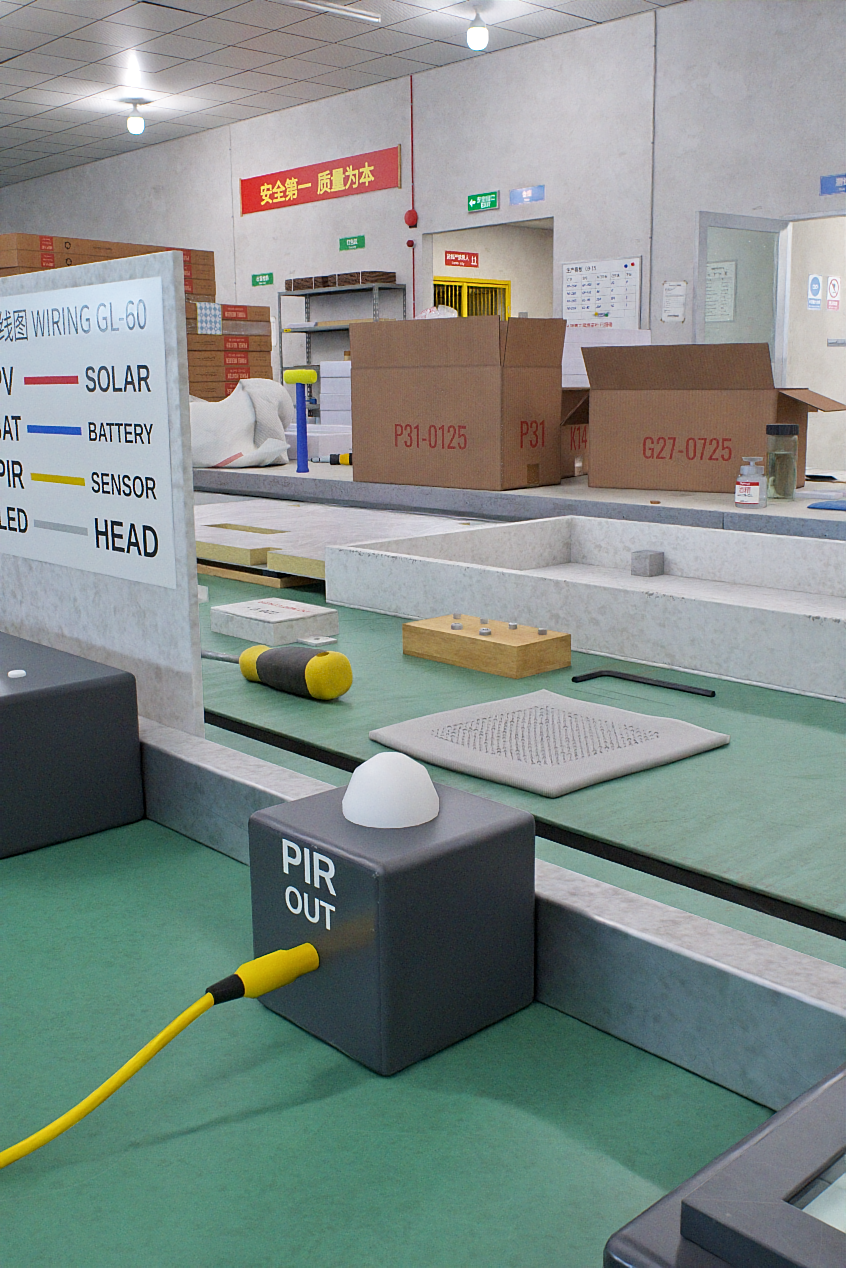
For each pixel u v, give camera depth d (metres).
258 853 0.412
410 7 9.185
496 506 2.983
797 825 0.592
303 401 3.658
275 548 1.315
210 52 10.379
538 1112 0.363
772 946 0.378
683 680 0.877
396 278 11.804
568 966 0.414
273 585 1.290
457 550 1.290
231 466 3.895
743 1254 0.197
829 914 0.498
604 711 0.779
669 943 0.382
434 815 0.407
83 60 10.560
